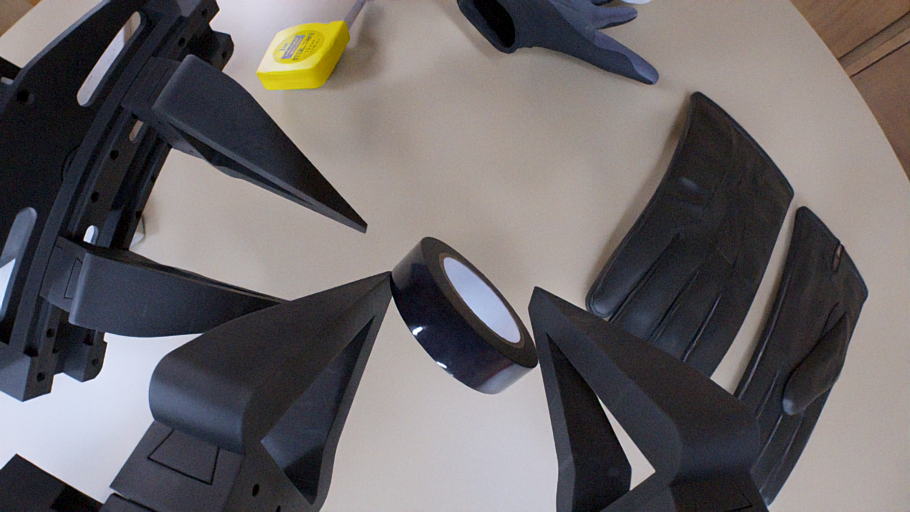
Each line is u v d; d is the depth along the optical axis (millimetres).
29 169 53
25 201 54
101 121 63
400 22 214
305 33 188
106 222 81
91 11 53
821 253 176
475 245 188
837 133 208
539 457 170
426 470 169
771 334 168
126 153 91
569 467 69
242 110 76
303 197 95
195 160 198
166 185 195
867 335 177
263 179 100
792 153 202
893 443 160
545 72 207
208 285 74
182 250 188
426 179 194
